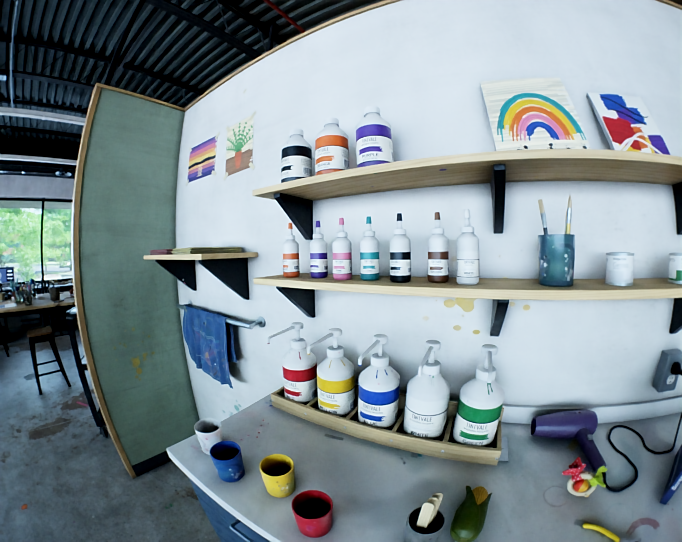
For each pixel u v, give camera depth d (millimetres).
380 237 783
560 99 443
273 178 997
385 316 784
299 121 923
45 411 1181
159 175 1327
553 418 448
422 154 701
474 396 488
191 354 1264
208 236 1245
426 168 527
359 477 463
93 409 1188
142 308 1250
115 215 1110
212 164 1218
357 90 792
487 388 484
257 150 1043
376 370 629
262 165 1028
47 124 2556
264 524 321
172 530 690
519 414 555
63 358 2254
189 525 759
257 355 1095
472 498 309
